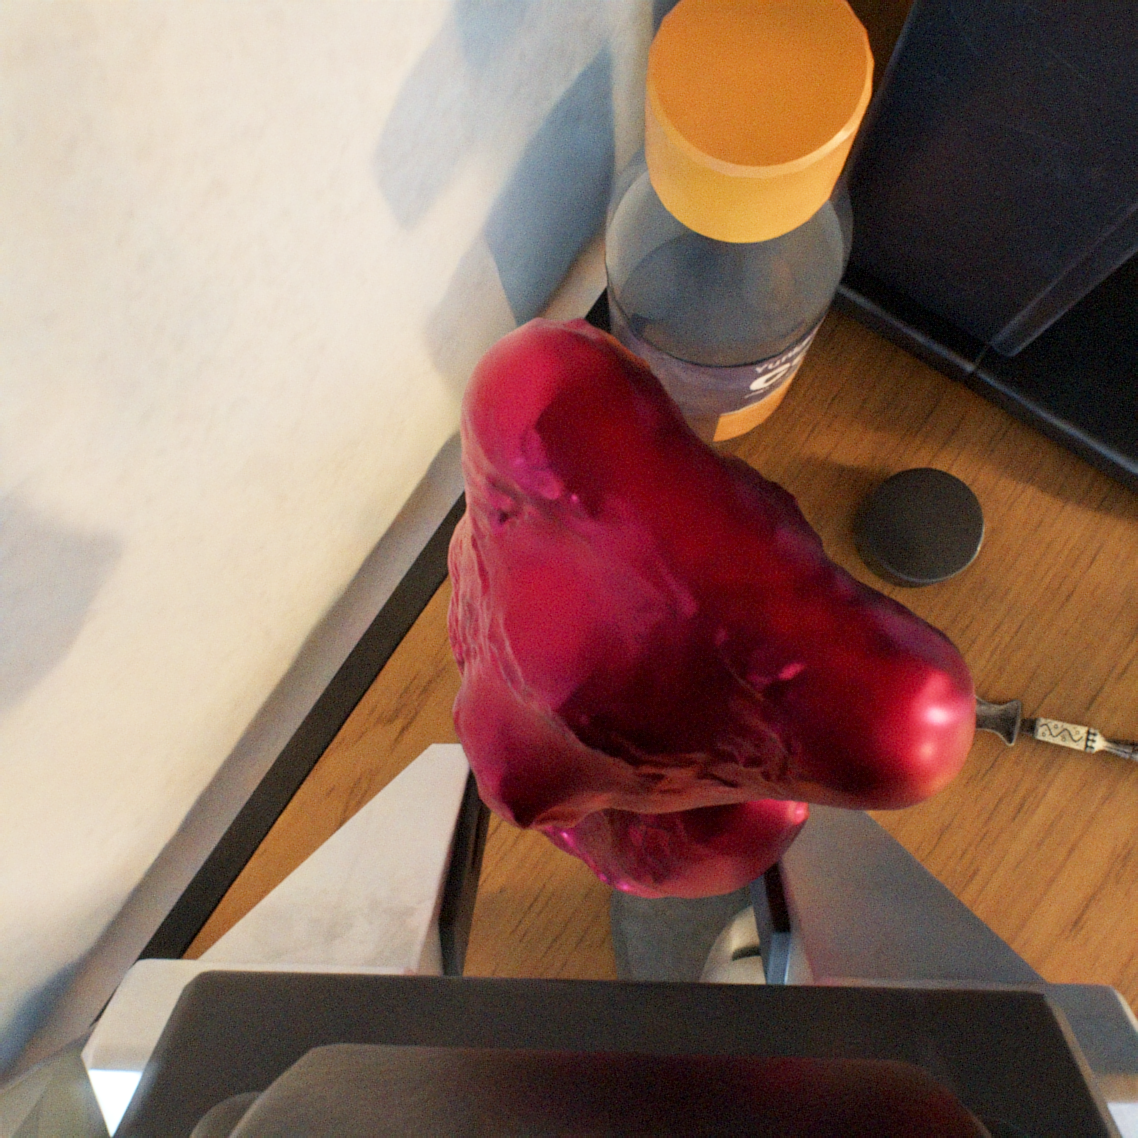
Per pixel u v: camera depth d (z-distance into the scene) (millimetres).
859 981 89
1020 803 342
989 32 218
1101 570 349
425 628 366
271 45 168
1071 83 216
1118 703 343
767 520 61
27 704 225
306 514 301
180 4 146
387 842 114
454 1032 63
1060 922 337
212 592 276
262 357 225
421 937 99
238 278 199
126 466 204
